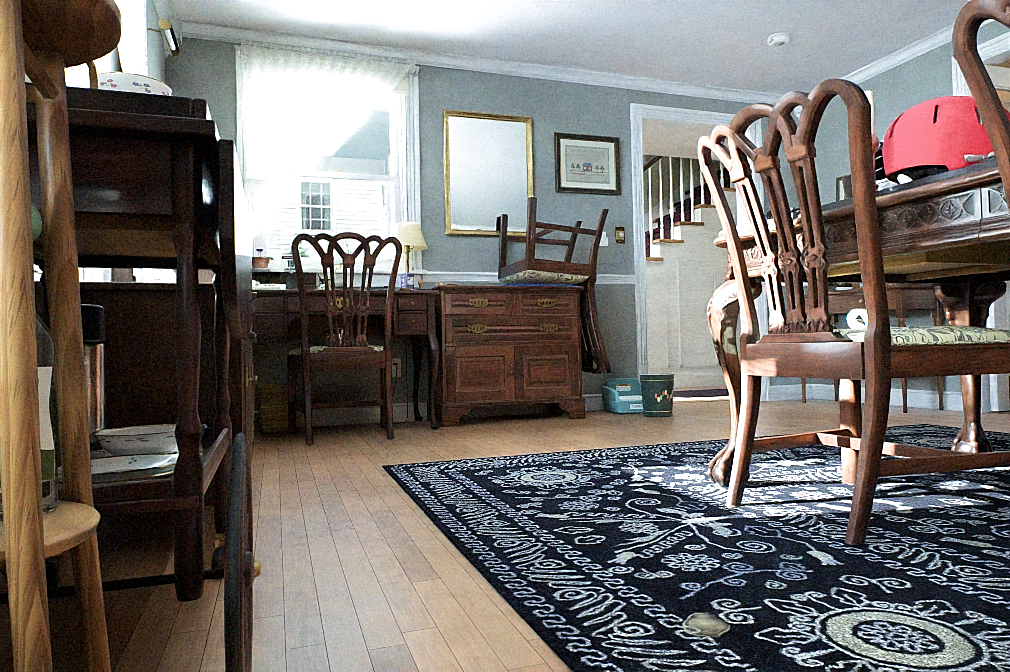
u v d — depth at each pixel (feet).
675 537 5.028
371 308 11.938
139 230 3.416
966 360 5.063
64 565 4.724
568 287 13.465
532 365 13.240
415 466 8.317
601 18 12.737
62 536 1.712
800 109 17.032
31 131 2.571
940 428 10.766
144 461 3.087
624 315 15.473
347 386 13.414
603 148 15.382
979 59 3.825
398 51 13.862
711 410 14.586
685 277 22.664
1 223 1.585
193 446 2.709
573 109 15.233
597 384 15.191
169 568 4.608
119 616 3.779
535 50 14.052
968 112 4.775
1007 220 4.203
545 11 12.425
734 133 5.574
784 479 7.053
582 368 14.537
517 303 13.176
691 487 6.760
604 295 15.325
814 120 4.957
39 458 1.606
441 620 3.627
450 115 14.241
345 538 5.251
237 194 2.917
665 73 15.393
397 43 13.594
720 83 16.057
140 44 7.679
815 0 12.236
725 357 6.718
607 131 15.494
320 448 10.146
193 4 11.907
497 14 12.499
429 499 6.475
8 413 1.564
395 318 12.079
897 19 13.032
